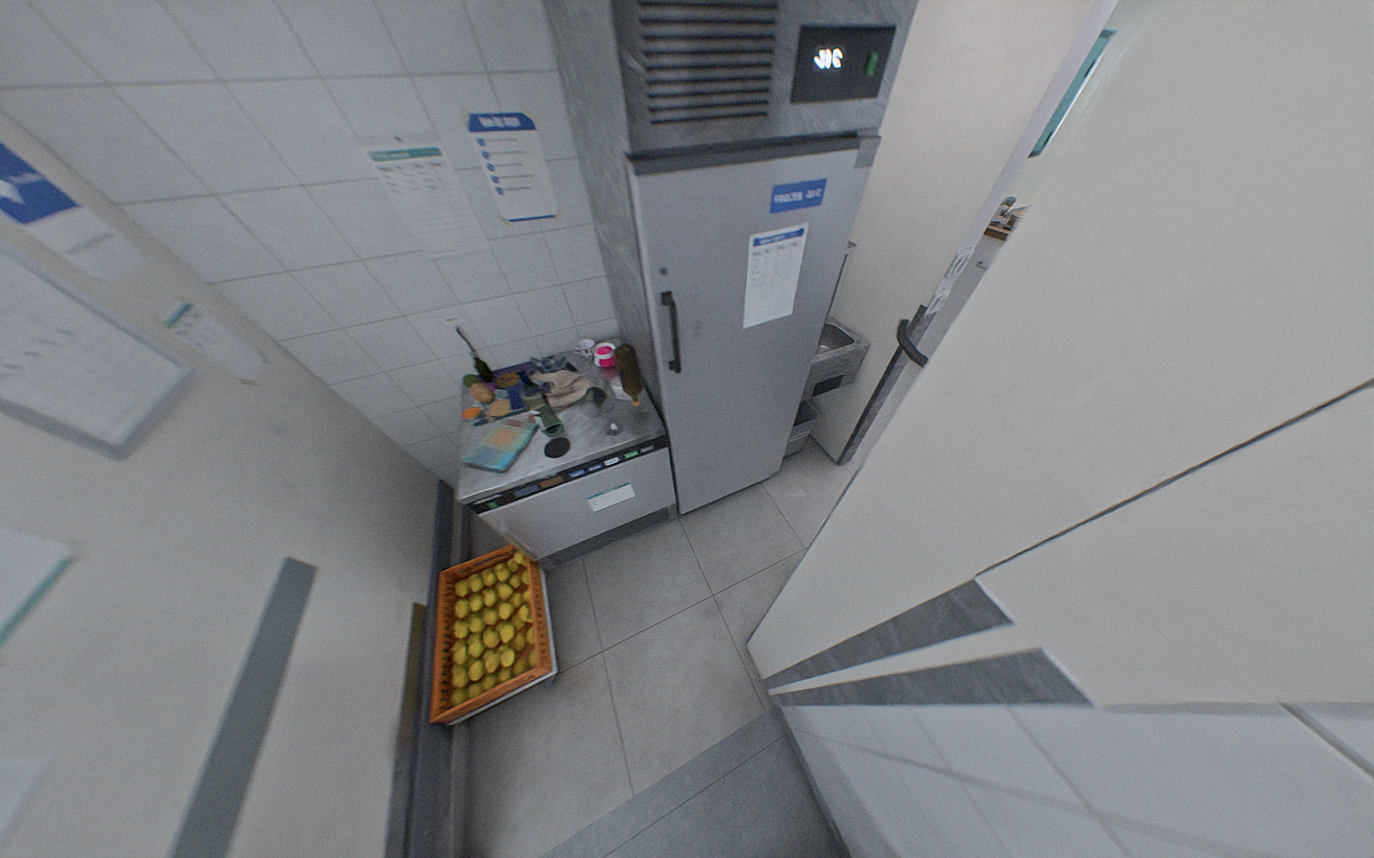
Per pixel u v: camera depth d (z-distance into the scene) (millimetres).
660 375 1076
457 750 1268
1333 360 126
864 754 676
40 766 491
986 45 933
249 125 823
